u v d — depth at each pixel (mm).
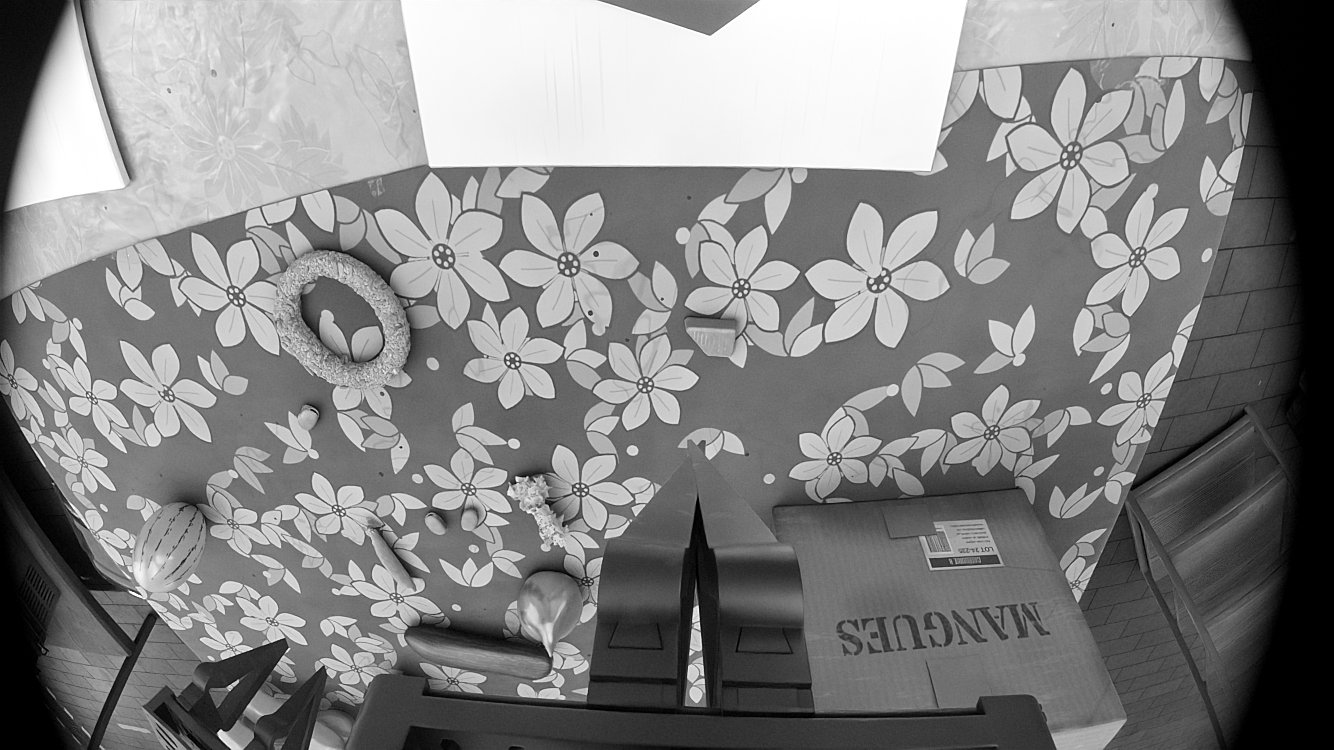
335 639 772
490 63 372
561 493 602
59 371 530
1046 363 502
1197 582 1614
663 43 364
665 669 122
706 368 513
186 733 412
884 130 390
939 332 488
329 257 449
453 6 353
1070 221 429
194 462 593
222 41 371
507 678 808
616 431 554
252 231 448
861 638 498
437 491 605
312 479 601
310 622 752
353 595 713
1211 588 1637
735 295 473
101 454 594
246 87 389
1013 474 577
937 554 545
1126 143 394
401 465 585
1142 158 399
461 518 627
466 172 422
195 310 489
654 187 426
